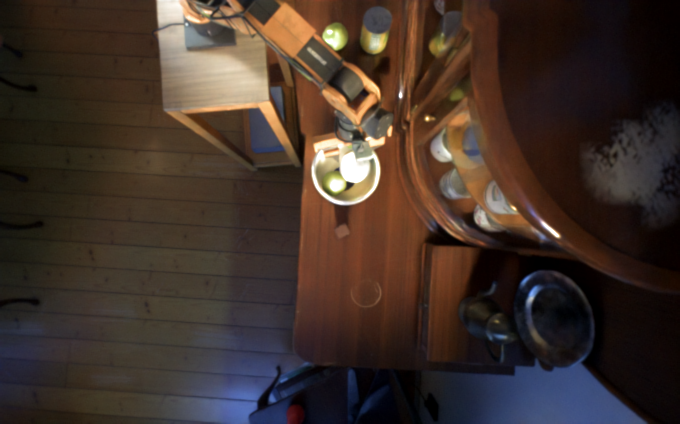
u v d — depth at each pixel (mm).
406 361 951
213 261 2008
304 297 958
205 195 2023
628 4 431
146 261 2008
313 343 953
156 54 2056
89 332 1993
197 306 1998
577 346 681
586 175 425
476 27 432
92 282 2004
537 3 432
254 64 947
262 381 1981
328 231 965
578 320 697
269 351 1988
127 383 1981
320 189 886
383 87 980
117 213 2019
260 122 1784
